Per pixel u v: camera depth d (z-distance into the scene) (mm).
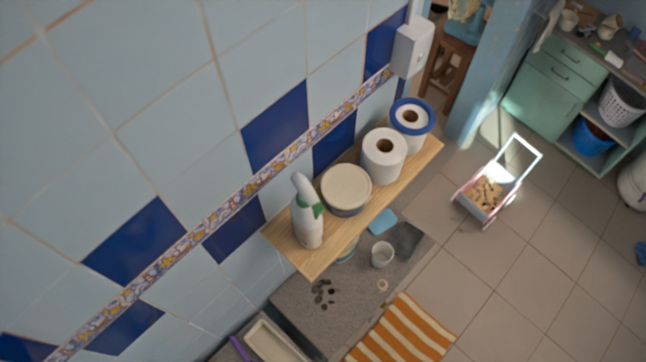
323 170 987
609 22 1856
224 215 750
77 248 491
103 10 321
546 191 2456
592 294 2118
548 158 2576
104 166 443
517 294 2148
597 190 2449
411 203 2440
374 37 738
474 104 2277
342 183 902
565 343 1994
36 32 284
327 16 584
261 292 1275
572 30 1995
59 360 612
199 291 892
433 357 1998
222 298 1038
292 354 1267
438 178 2519
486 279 2200
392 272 1395
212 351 1305
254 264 1052
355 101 866
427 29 784
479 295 2157
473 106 2294
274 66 571
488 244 2300
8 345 482
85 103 370
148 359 923
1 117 303
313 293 1365
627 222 2327
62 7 289
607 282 2145
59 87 335
